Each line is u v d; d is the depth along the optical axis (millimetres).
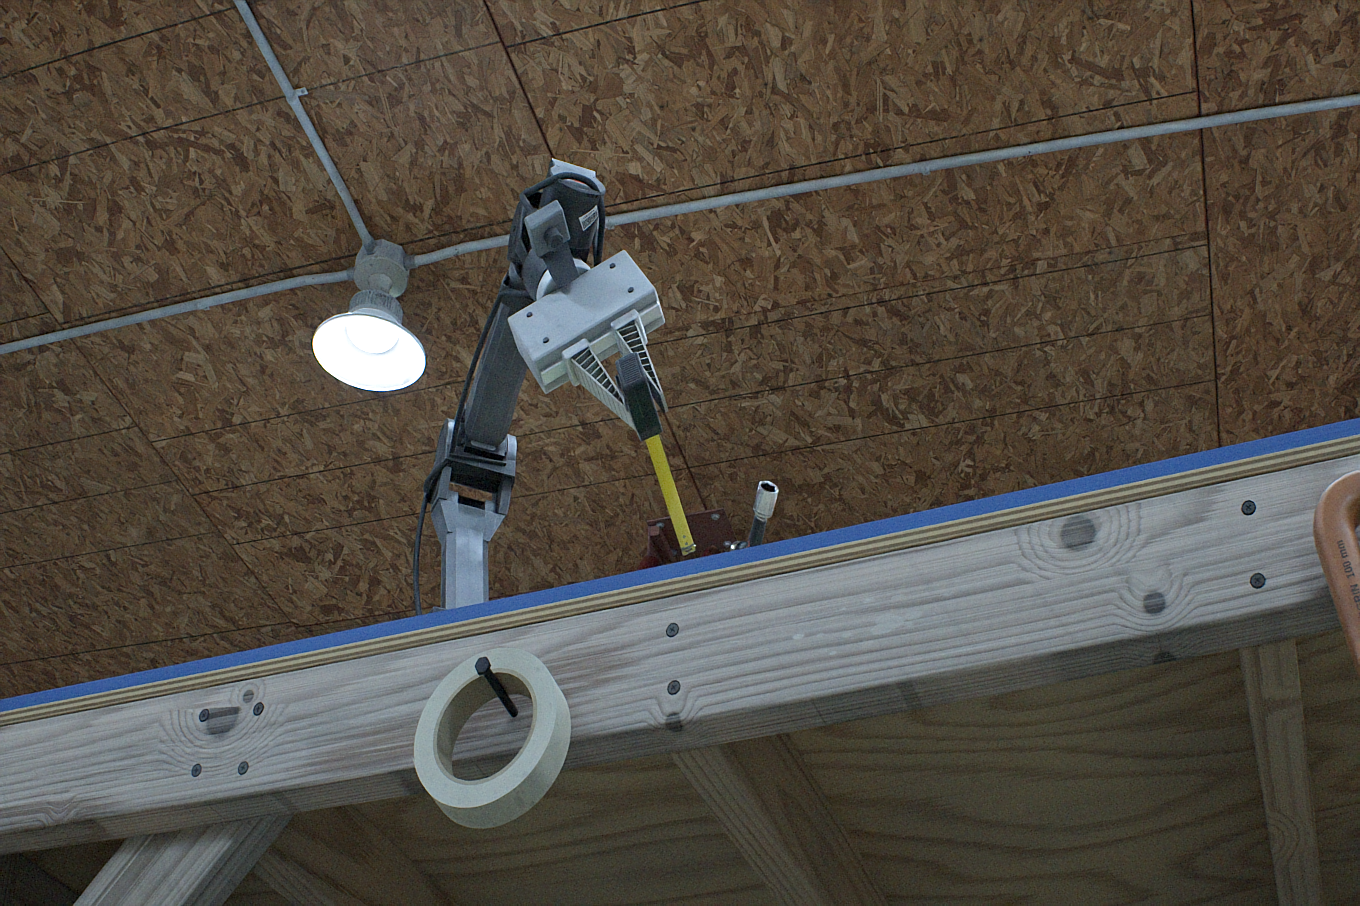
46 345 3843
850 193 3424
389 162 3394
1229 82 3161
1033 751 1458
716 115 3279
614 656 1281
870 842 1598
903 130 3291
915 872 1646
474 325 3758
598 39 3146
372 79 3230
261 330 3788
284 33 3147
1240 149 3288
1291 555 1118
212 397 3972
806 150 3340
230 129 3332
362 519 4327
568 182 1726
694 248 3557
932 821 1562
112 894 1406
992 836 1584
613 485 4187
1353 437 1138
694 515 4259
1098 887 1667
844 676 1204
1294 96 3177
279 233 3553
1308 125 3230
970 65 3162
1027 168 3353
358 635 1395
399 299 3700
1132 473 1203
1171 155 3309
